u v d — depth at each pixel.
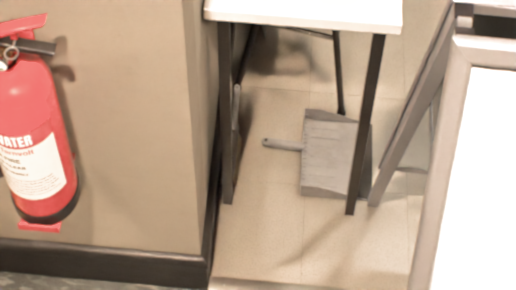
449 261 1.470
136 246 2.247
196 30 1.830
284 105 2.681
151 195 2.057
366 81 2.043
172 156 1.929
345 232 2.456
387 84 2.727
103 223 2.175
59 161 1.739
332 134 2.623
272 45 2.803
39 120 1.616
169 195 2.051
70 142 1.923
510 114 1.314
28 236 2.258
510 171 1.366
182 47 1.655
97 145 1.923
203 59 2.015
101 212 2.136
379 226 2.467
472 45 1.244
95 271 2.333
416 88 1.644
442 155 1.344
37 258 2.307
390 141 1.978
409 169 2.178
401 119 1.840
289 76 2.740
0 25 1.508
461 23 1.273
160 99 1.781
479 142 1.345
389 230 2.461
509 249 1.445
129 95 1.780
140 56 1.685
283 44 2.806
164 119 1.830
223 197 2.470
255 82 2.726
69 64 1.722
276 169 2.562
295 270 2.394
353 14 1.868
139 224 2.163
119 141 1.904
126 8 1.589
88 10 1.602
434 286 1.502
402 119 1.823
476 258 1.461
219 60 2.030
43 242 2.265
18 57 1.588
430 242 1.433
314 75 2.743
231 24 2.659
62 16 1.620
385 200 2.511
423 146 1.989
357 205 2.502
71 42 1.672
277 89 2.713
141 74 1.726
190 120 1.825
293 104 2.684
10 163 1.691
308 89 2.714
